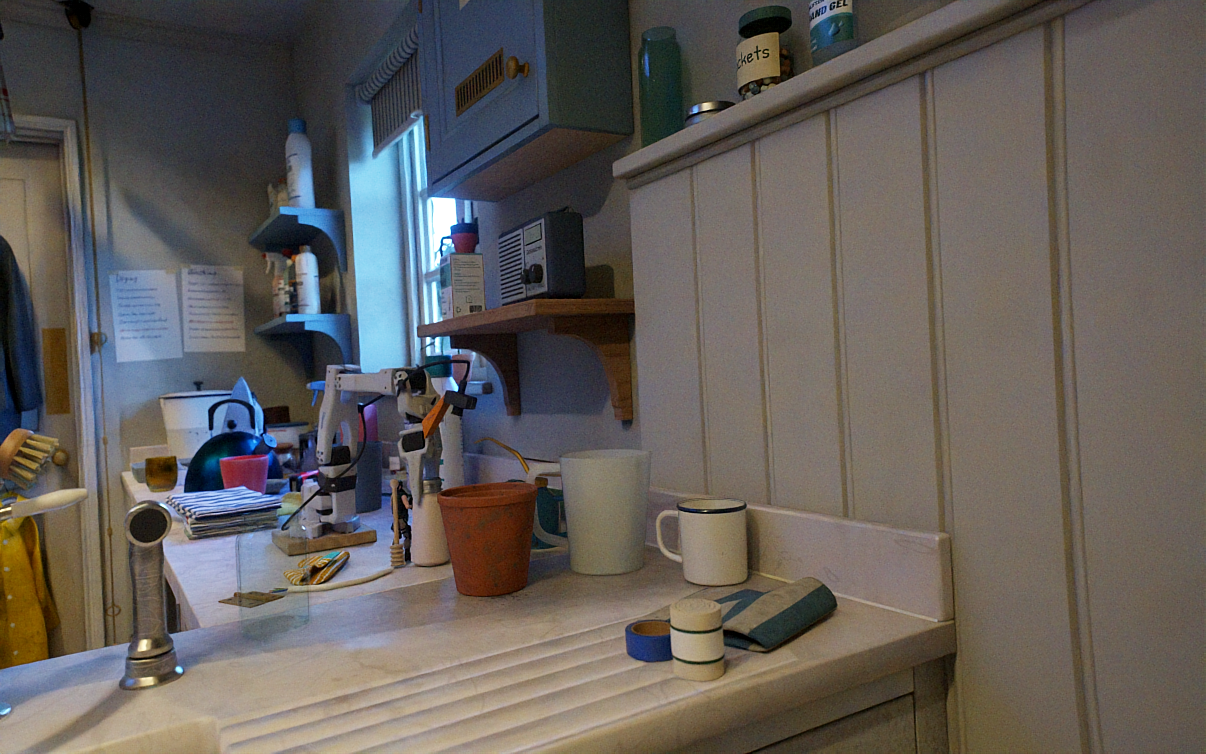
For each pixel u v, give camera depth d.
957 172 0.754
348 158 2.635
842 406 0.884
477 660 0.732
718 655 0.658
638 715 0.598
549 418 1.561
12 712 0.691
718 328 1.042
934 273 0.779
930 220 0.785
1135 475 0.642
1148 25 0.628
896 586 0.807
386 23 2.253
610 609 0.860
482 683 0.678
